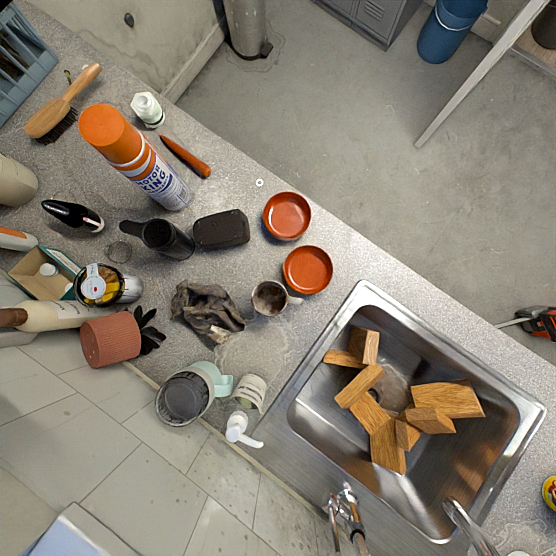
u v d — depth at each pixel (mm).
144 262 615
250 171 635
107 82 657
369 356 613
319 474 568
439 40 1522
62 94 653
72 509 286
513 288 1518
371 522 560
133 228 499
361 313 769
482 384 614
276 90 1636
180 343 597
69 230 622
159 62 1409
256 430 575
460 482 606
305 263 605
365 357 613
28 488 300
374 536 557
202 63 1630
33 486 300
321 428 690
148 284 610
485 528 561
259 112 1623
